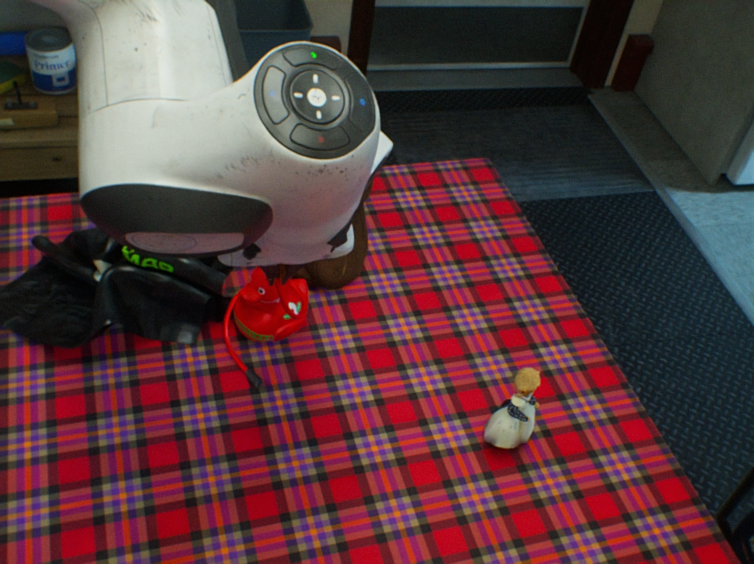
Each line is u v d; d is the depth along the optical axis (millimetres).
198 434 806
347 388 868
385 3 2535
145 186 455
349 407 851
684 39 2545
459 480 806
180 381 848
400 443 828
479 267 1027
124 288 857
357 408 852
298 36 2034
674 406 1850
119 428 800
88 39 485
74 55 1984
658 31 2670
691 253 2241
